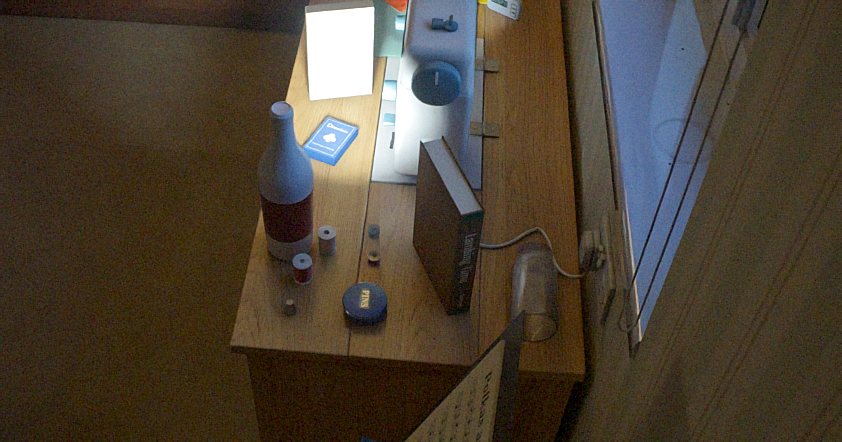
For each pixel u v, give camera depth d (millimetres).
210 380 2211
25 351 2235
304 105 1727
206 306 2353
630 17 1569
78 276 2394
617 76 1463
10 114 2783
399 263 1493
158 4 3005
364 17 1624
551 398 1443
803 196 672
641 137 1373
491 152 1668
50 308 2323
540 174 1638
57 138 2723
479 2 1958
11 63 2940
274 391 1481
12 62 2943
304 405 1506
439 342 1398
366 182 1606
